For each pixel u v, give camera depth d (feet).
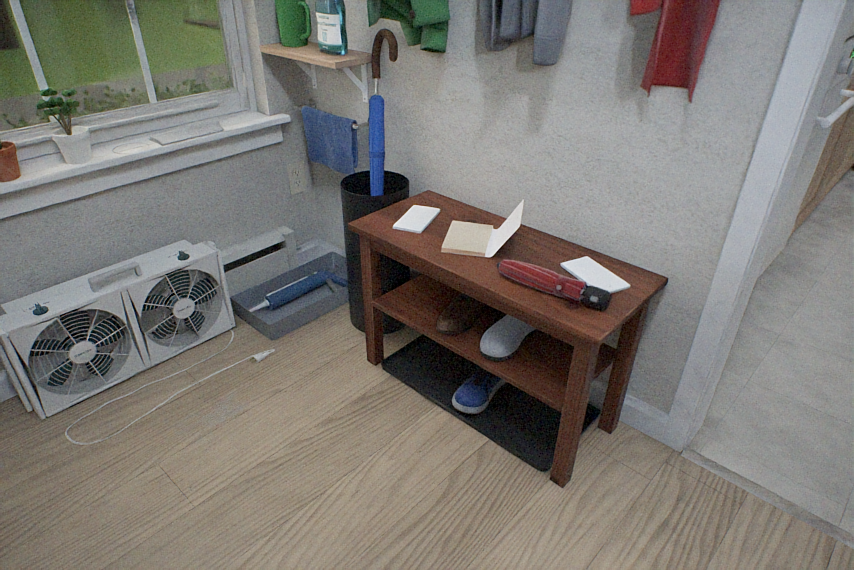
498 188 4.996
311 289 6.669
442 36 4.405
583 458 4.667
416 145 5.477
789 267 7.293
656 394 4.706
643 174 4.049
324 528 4.116
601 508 4.268
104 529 4.100
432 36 4.400
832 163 7.606
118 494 4.351
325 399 5.230
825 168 7.433
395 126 5.572
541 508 4.266
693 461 4.644
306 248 7.190
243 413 5.076
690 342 4.311
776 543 4.033
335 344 5.914
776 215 3.799
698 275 4.063
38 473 4.513
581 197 4.465
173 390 5.321
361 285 5.756
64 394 5.032
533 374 4.367
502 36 3.818
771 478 4.507
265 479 4.475
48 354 5.016
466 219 4.947
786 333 6.112
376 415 5.063
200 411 5.094
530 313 3.834
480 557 3.933
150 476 4.494
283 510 4.240
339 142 5.853
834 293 6.782
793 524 4.162
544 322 3.895
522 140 4.632
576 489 4.411
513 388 5.356
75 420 4.995
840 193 9.319
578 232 4.609
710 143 3.664
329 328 6.147
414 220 4.872
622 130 4.028
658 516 4.213
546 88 4.304
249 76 6.049
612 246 4.446
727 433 4.904
